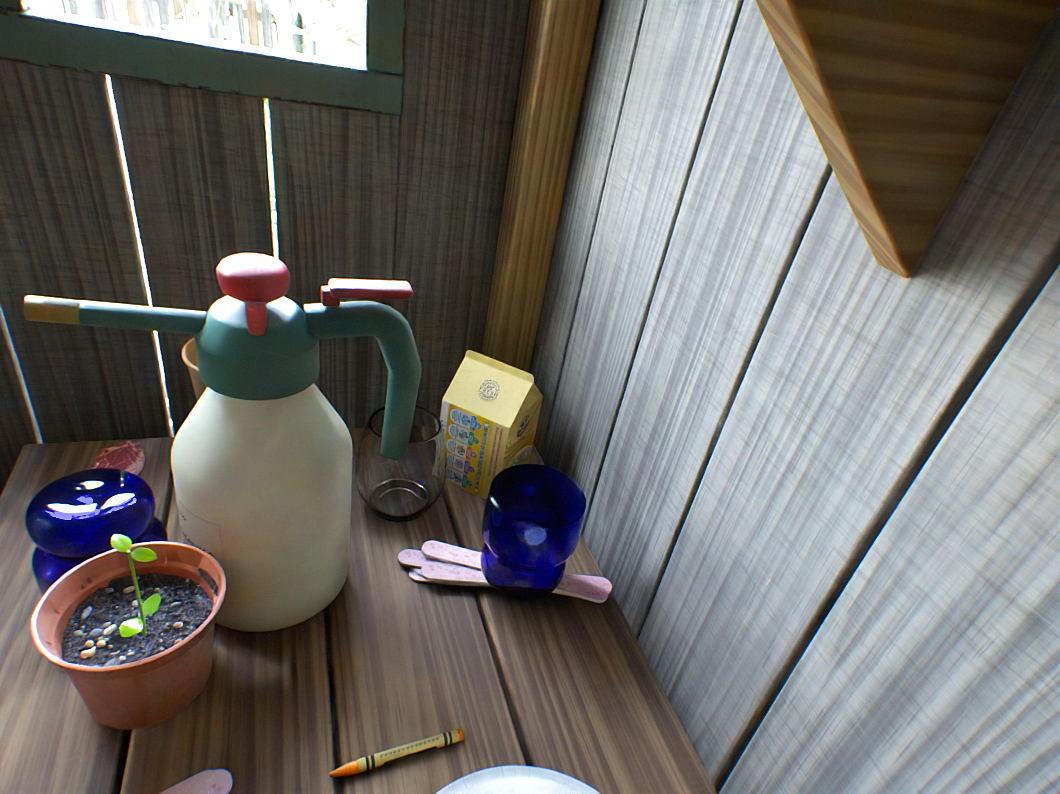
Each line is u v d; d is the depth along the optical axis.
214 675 0.503
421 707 0.506
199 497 0.458
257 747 0.465
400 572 0.611
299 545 0.493
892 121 0.271
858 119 0.266
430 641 0.555
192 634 0.431
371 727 0.488
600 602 0.602
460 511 0.691
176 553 0.491
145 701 0.446
